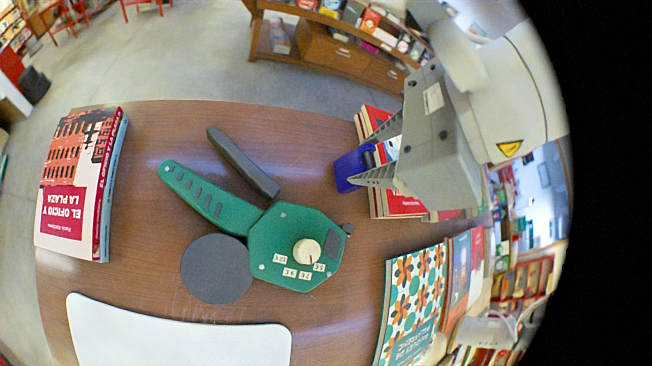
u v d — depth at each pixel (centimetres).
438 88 7.6
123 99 123.8
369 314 19.9
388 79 147.5
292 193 24.2
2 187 73.7
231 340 16.9
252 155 25.1
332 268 18.3
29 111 102.3
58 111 111.5
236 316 18.4
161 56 144.2
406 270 20.9
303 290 17.2
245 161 21.5
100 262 16.2
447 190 7.4
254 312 18.9
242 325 18.0
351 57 134.2
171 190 22.1
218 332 17.1
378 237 24.0
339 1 80.4
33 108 106.9
